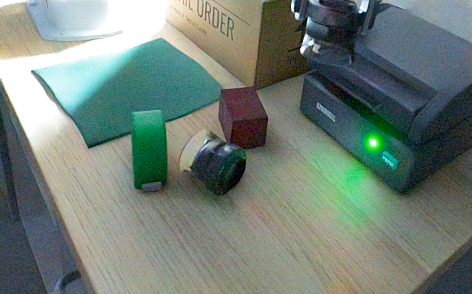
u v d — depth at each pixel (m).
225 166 0.523
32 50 0.764
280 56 0.755
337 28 0.455
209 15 0.796
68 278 0.545
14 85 0.675
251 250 0.486
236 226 0.510
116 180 0.544
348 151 0.650
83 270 0.450
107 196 0.522
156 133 0.531
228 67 0.785
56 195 0.513
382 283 0.473
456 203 0.589
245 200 0.545
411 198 0.586
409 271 0.490
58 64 0.733
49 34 0.800
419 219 0.557
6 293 1.271
